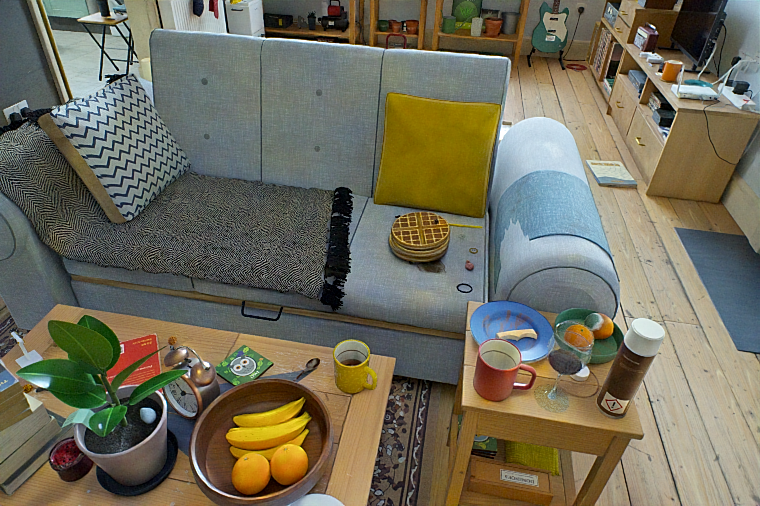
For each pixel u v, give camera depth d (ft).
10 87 8.216
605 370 3.512
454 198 5.611
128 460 2.914
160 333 4.238
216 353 4.084
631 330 2.872
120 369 3.835
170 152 5.925
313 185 6.336
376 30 16.136
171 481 3.220
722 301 6.895
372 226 5.530
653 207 8.890
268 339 4.225
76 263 5.105
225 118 6.231
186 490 3.177
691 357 6.071
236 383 3.807
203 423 3.308
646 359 2.869
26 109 8.438
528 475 4.080
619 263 7.537
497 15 15.476
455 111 5.485
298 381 3.885
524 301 3.997
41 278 5.073
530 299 3.968
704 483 4.789
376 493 4.578
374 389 3.850
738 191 8.627
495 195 5.903
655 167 8.948
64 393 2.599
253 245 5.088
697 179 8.902
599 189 9.352
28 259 4.939
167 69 6.137
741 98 8.383
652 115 9.630
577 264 3.804
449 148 5.469
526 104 12.806
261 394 3.609
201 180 6.112
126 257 4.932
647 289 7.071
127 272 5.049
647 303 6.833
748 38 9.074
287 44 5.859
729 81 8.828
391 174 5.689
